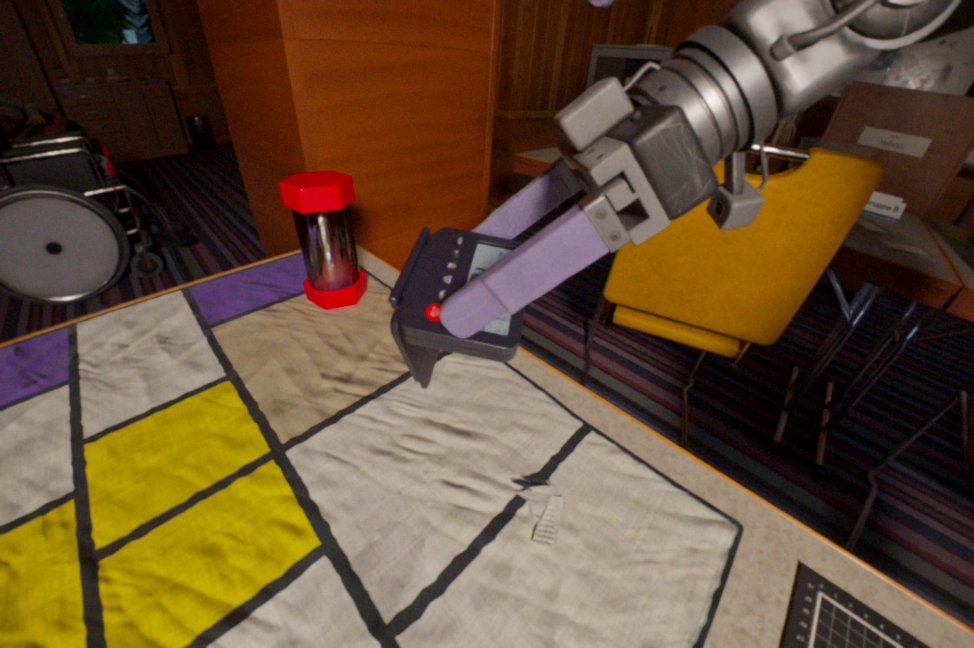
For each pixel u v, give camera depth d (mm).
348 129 604
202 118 4500
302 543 239
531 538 252
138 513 244
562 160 258
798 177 590
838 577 228
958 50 1877
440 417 338
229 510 253
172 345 397
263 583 217
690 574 233
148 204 1750
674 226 745
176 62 4292
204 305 464
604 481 290
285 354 396
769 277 717
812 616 207
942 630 197
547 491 279
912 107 1544
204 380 357
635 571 235
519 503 273
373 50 572
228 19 595
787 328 1790
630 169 159
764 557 242
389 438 316
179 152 4426
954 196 2143
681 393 1382
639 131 153
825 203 592
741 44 153
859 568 232
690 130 149
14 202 1356
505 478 290
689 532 257
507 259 182
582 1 2362
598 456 310
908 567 844
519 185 2769
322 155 592
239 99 701
